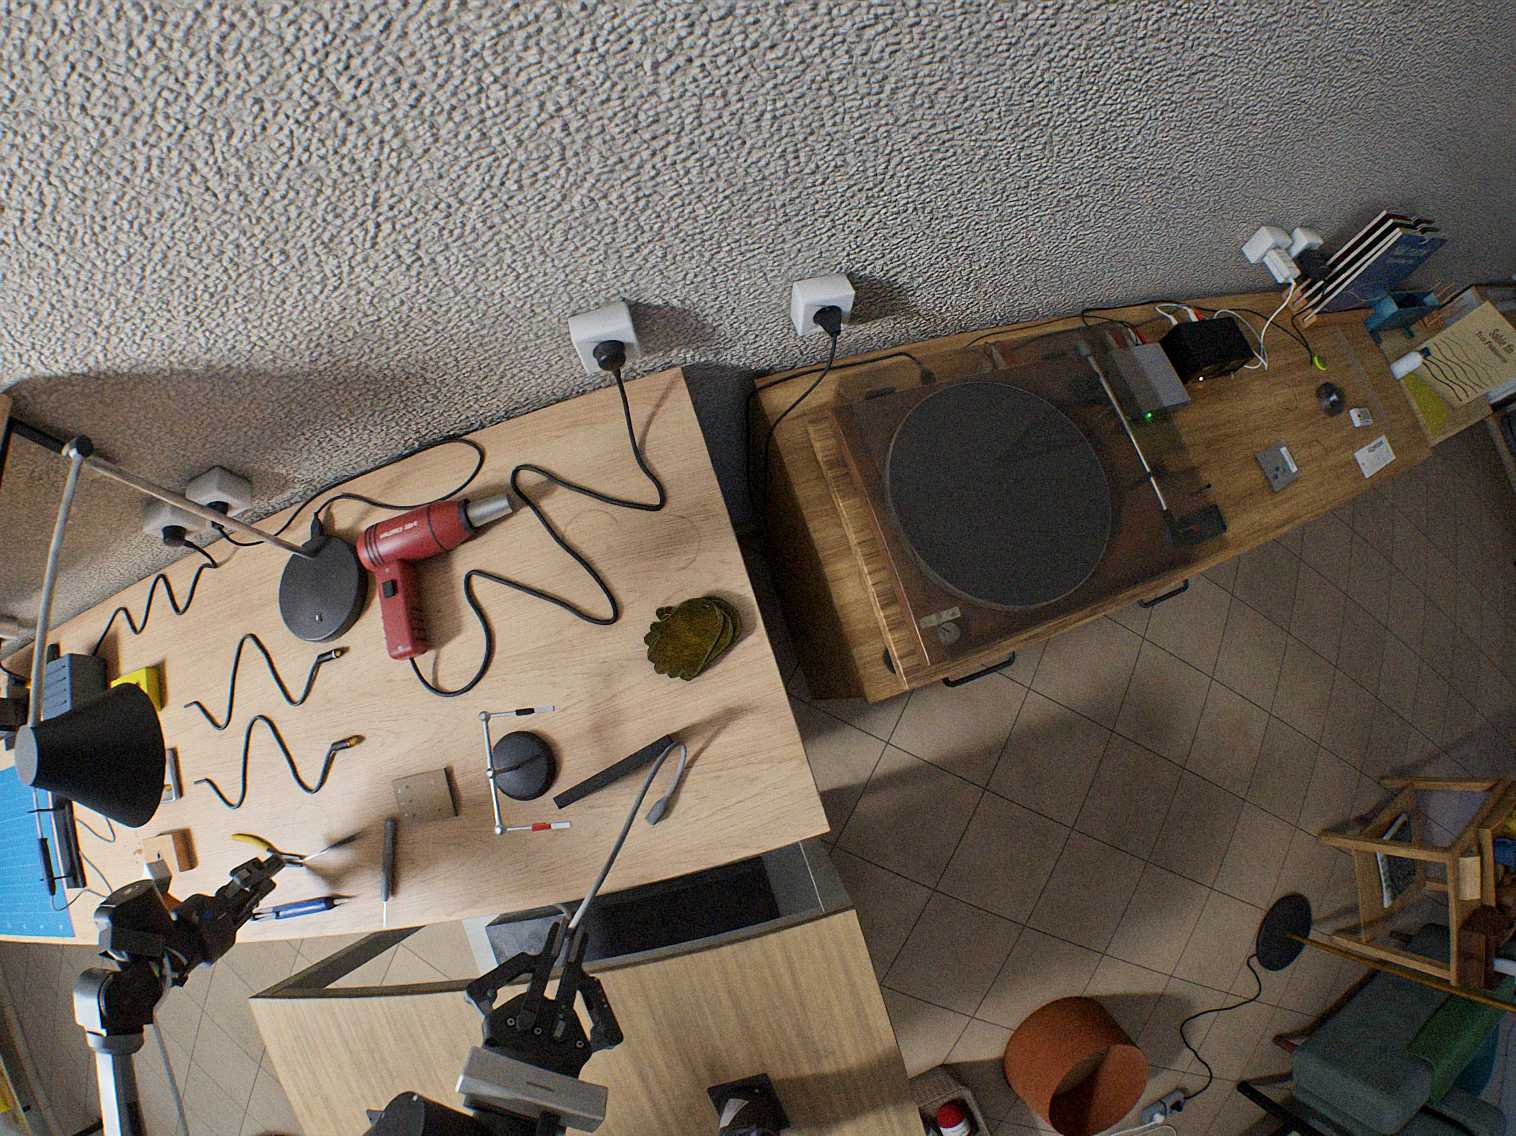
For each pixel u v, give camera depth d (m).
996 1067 1.217
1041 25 0.340
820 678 1.107
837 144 0.457
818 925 0.593
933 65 0.380
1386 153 0.480
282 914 0.542
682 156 0.430
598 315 0.589
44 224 0.195
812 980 0.576
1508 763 1.335
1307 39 0.312
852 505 0.719
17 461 0.346
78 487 0.440
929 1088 1.132
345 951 0.766
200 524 0.594
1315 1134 0.755
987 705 1.470
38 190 0.173
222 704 0.624
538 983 0.354
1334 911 1.265
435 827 0.597
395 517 0.630
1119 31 0.342
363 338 0.494
